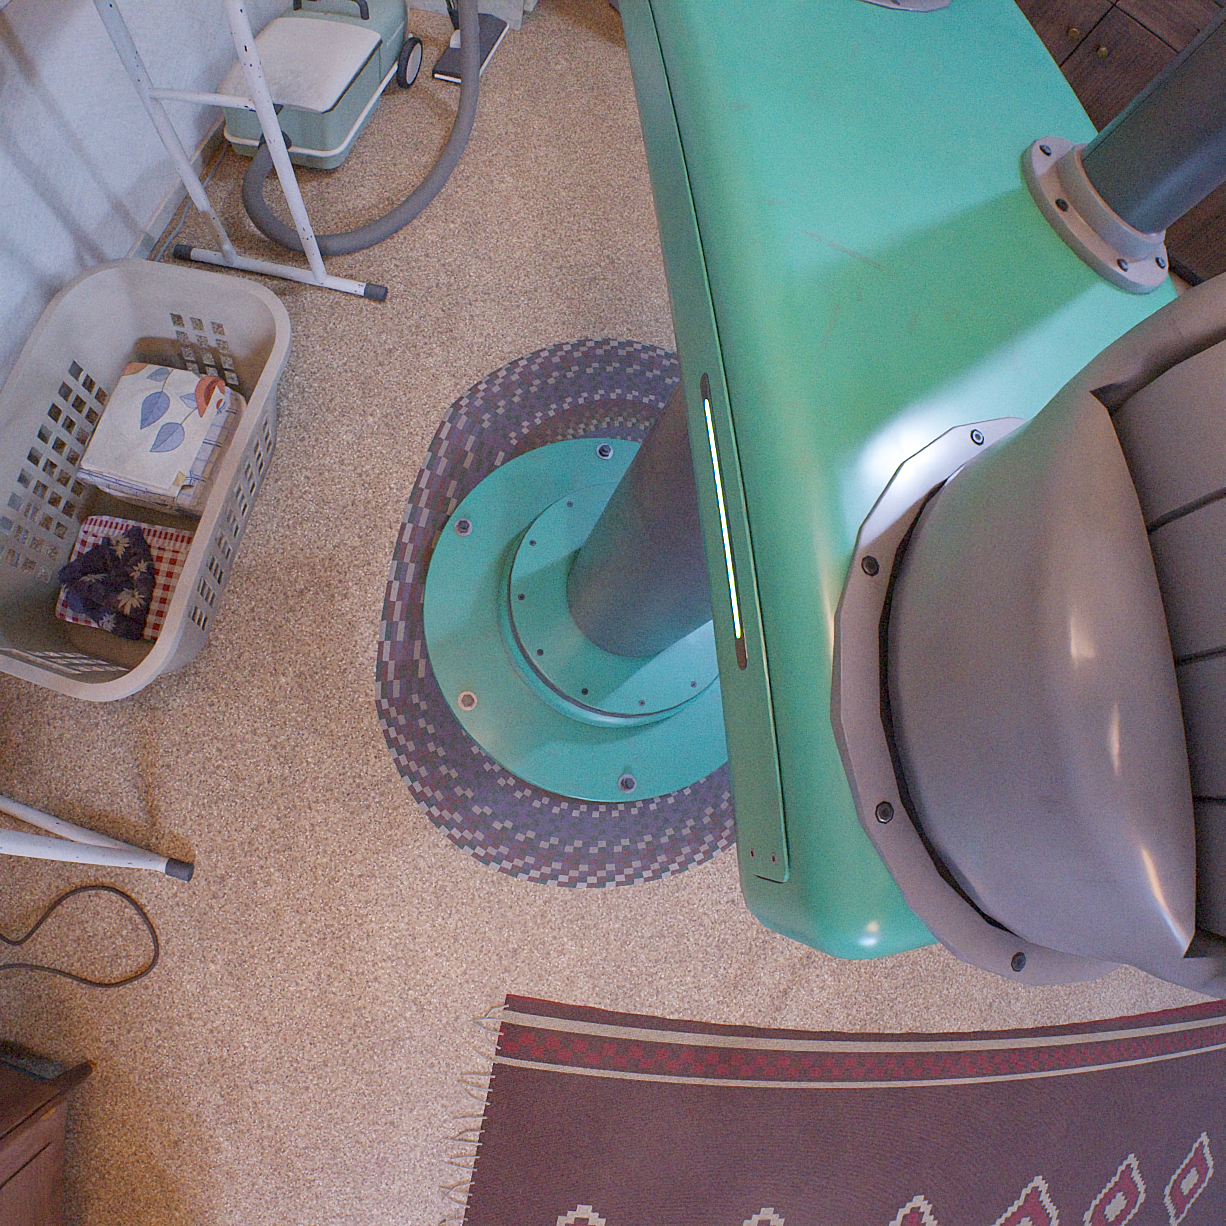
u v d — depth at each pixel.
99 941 0.828
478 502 1.031
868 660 0.188
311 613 0.998
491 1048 0.916
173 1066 0.812
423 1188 0.845
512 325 1.166
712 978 1.002
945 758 0.160
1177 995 1.173
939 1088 1.026
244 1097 0.825
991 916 0.172
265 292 0.826
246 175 1.023
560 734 0.984
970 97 0.270
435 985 0.922
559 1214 0.869
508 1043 0.920
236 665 0.959
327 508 1.035
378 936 0.921
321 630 0.996
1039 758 0.132
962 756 0.154
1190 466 0.118
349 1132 0.845
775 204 0.221
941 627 0.162
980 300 0.233
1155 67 1.105
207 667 0.949
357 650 1.001
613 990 0.970
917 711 0.169
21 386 0.741
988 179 0.255
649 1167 0.912
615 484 0.979
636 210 1.279
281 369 0.818
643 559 0.628
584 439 1.088
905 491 0.203
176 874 0.857
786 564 0.201
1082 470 0.134
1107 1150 1.060
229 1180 0.786
